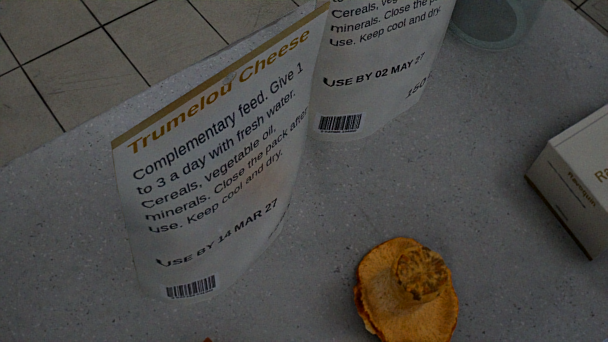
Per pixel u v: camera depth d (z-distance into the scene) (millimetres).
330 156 517
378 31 455
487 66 584
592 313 439
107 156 503
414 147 527
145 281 415
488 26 615
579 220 466
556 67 589
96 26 1622
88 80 1520
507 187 507
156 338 417
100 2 1672
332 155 518
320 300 442
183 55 1585
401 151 524
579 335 428
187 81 553
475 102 558
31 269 440
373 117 513
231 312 433
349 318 435
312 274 454
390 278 403
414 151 524
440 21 485
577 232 472
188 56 1584
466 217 488
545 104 561
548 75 582
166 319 426
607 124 489
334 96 485
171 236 362
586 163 465
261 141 371
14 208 469
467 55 591
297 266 457
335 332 428
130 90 1511
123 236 463
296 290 446
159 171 332
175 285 410
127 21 1639
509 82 574
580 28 622
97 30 1614
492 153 526
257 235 419
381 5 443
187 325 425
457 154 524
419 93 546
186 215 357
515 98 563
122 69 1547
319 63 466
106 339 414
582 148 474
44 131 1425
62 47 1574
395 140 530
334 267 458
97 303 429
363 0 433
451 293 428
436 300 429
